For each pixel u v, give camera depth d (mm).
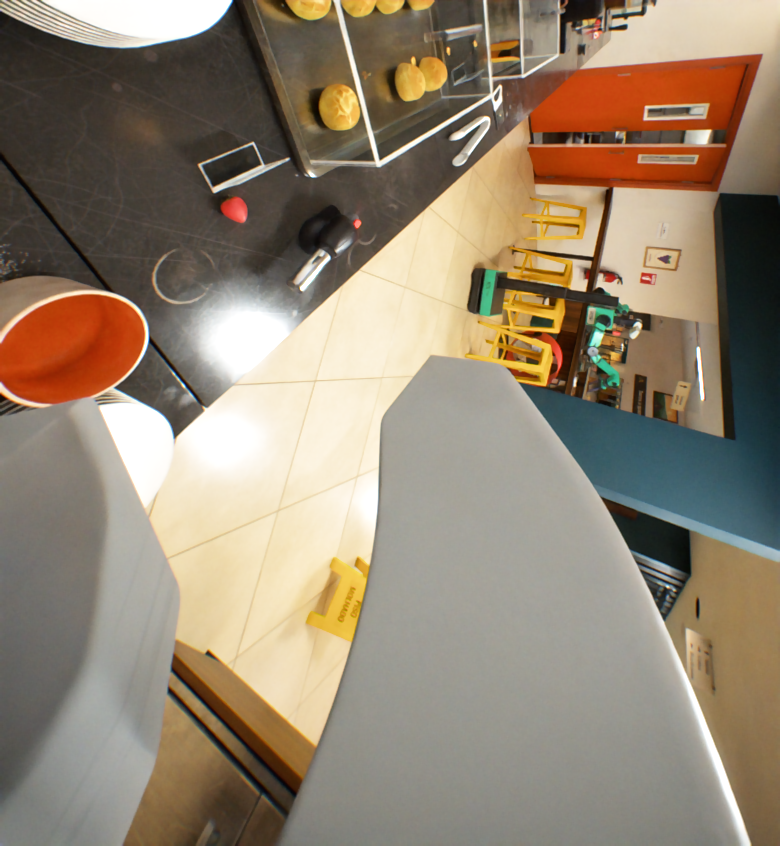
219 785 880
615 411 2976
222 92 393
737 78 3502
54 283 262
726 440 2674
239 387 1472
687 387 5934
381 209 664
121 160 324
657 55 3572
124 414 284
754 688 3078
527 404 58
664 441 2758
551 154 4634
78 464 62
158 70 340
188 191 375
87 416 66
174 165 361
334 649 2289
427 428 51
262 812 841
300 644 1998
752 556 3462
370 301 2166
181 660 1074
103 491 67
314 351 1813
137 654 69
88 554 61
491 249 3946
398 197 707
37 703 50
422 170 772
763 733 2844
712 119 3835
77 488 61
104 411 272
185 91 361
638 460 2714
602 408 3014
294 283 474
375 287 2192
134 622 69
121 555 69
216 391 429
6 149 265
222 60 389
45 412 62
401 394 59
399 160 694
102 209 316
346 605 2040
